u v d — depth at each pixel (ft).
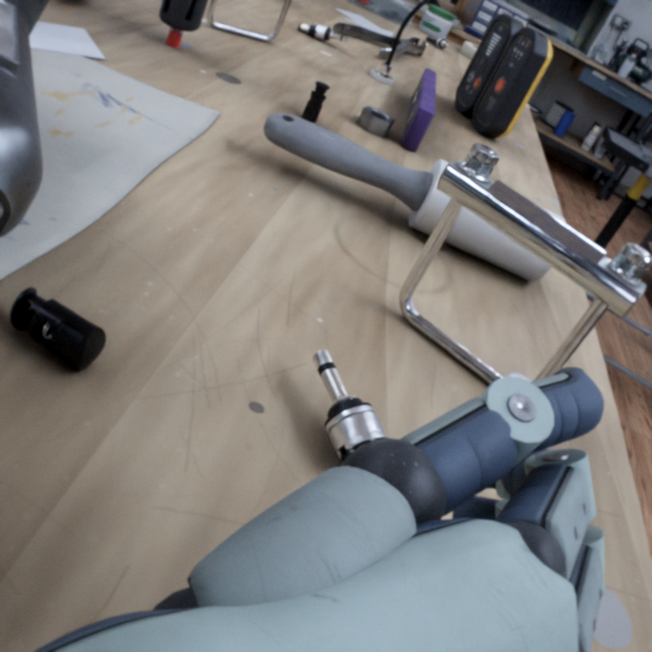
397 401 0.919
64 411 0.668
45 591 0.508
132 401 0.720
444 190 0.976
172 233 1.033
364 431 0.742
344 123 1.885
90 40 1.606
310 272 1.110
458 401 0.980
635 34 14.725
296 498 0.293
